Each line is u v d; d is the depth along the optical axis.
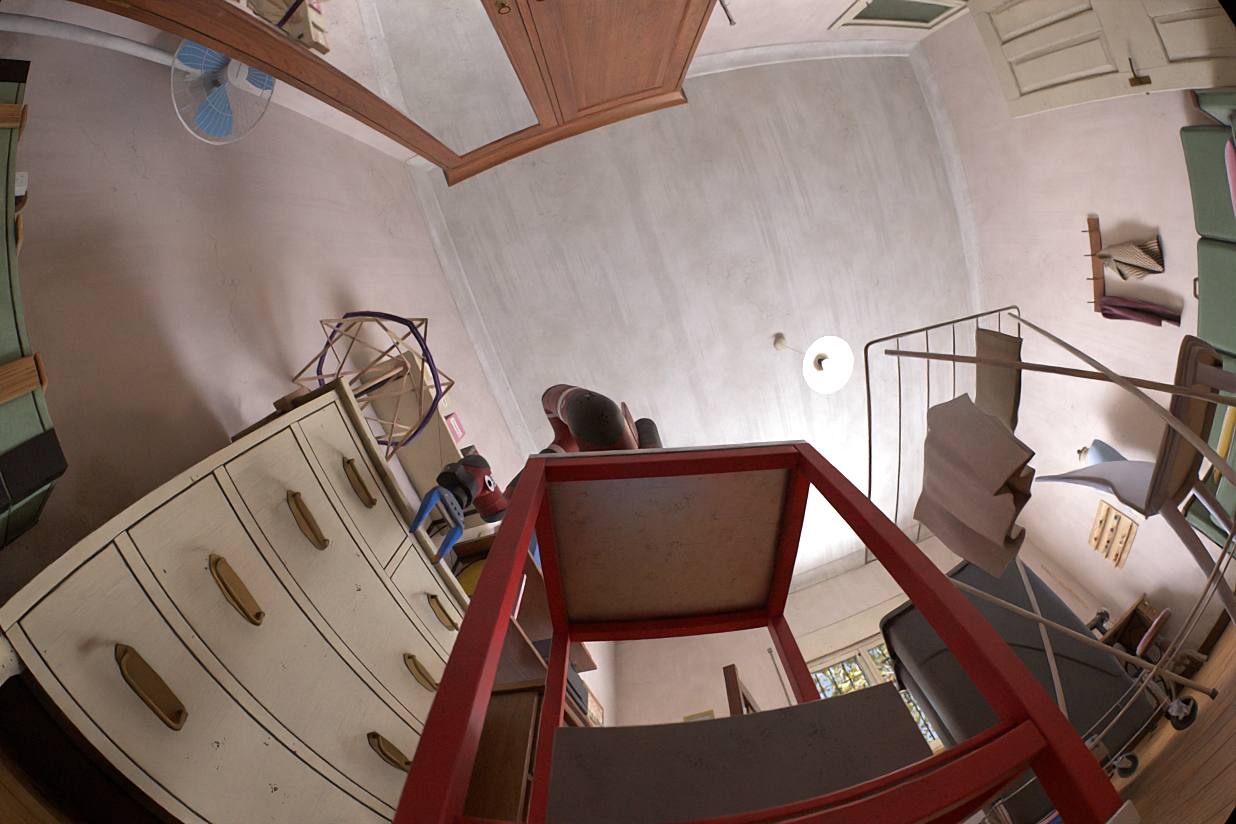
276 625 0.418
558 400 1.088
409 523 0.818
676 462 0.621
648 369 2.813
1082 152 1.079
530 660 1.374
